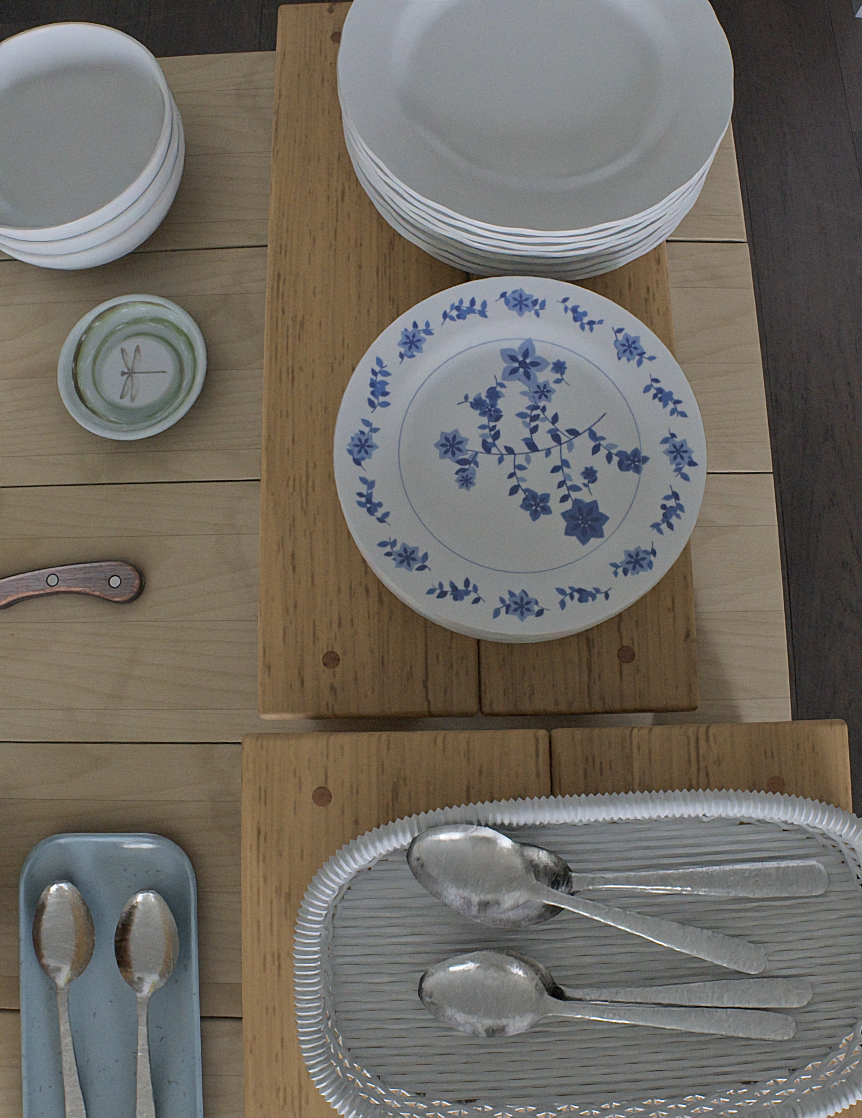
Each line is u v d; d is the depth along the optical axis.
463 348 0.529
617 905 0.471
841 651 1.384
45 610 0.613
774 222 1.509
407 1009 0.464
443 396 0.527
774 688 0.602
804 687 1.375
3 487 0.631
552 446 0.522
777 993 0.459
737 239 0.658
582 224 0.510
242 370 0.641
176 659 0.607
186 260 0.657
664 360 0.519
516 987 0.451
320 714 0.539
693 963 0.465
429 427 0.524
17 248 0.585
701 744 0.490
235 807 0.590
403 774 0.488
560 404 0.526
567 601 0.497
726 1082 0.454
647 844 0.477
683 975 0.465
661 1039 0.458
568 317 0.526
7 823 0.588
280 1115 0.457
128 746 0.597
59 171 0.622
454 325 0.526
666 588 0.550
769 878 0.462
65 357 0.620
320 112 0.607
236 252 0.657
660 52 0.543
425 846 0.447
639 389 0.520
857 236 1.505
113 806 0.590
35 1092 0.550
